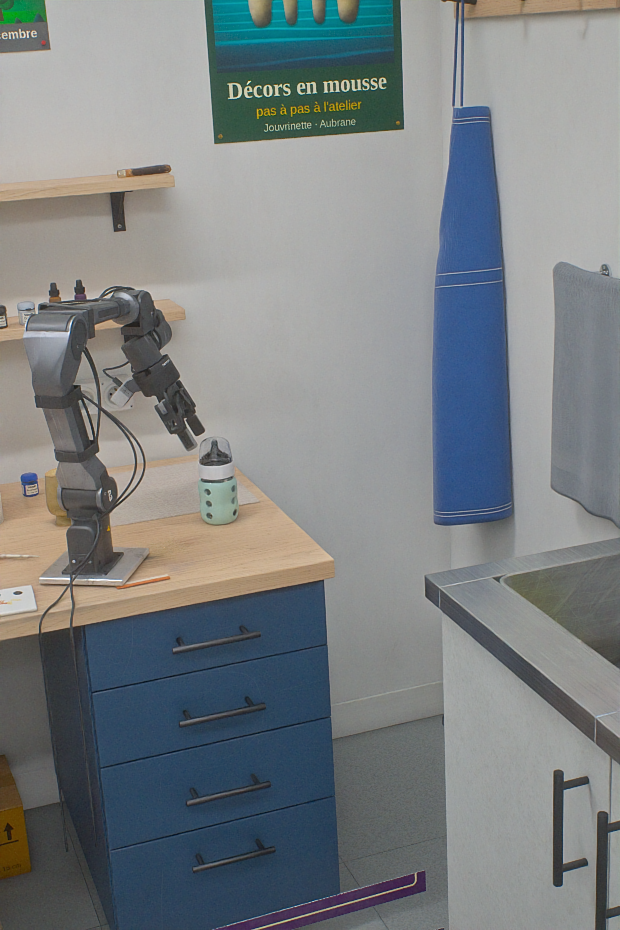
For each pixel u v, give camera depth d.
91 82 2.585
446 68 2.801
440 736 3.172
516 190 2.595
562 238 2.459
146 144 2.654
